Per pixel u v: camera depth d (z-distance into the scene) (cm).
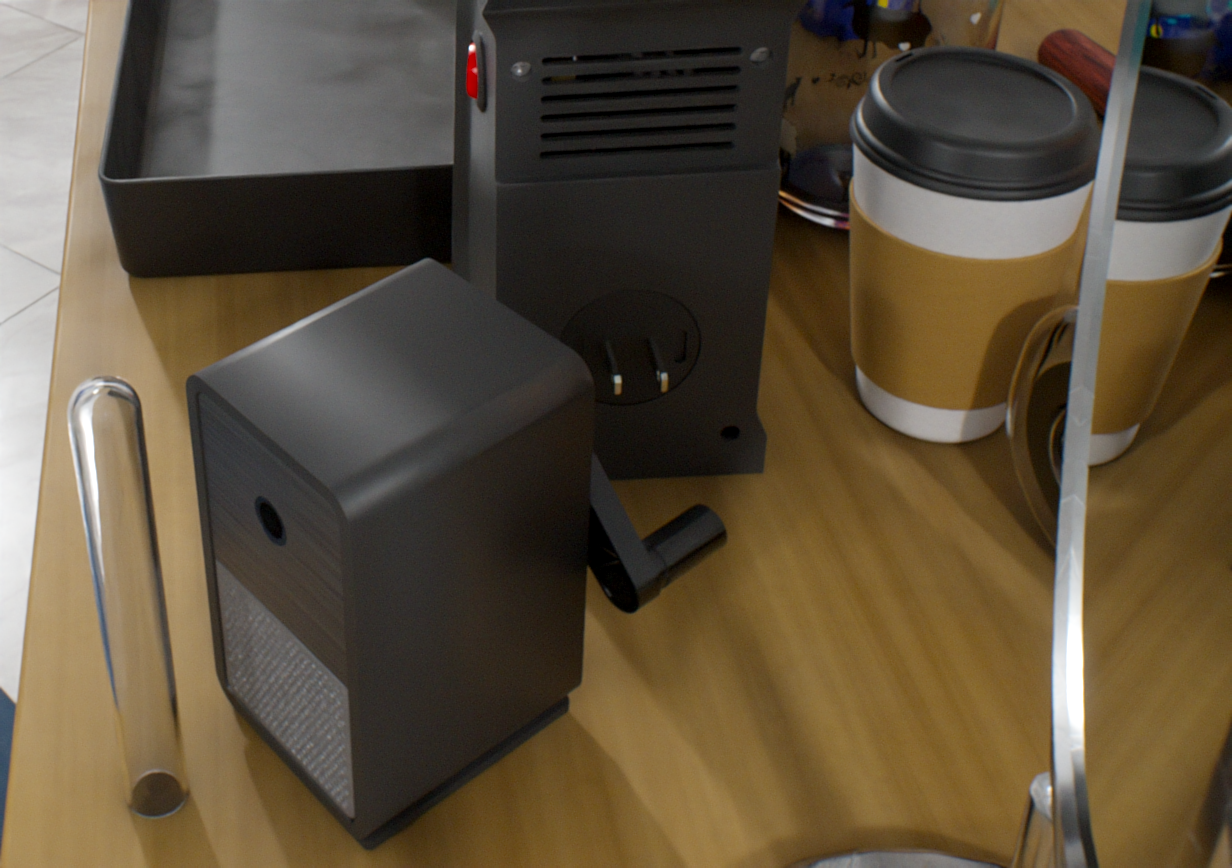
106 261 61.1
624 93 49.2
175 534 48.4
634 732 41.3
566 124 43.7
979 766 39.7
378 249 58.8
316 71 72.1
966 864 36.2
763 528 47.0
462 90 50.1
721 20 42.2
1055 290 46.6
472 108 49.5
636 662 43.2
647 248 45.2
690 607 44.7
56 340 57.2
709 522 40.1
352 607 34.7
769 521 47.3
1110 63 64.6
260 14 77.5
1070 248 45.8
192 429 38.5
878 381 49.3
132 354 56.1
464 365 36.9
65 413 53.6
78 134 69.6
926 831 38.3
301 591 36.6
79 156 67.9
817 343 54.1
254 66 72.9
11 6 259.9
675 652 43.4
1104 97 64.0
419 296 39.3
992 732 40.5
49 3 260.0
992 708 41.2
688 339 46.6
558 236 45.0
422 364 37.0
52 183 212.3
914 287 46.5
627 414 47.9
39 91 234.5
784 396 51.9
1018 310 46.1
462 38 48.9
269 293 58.6
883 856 36.6
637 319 46.3
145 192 57.4
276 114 69.0
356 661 35.4
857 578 45.2
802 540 46.5
